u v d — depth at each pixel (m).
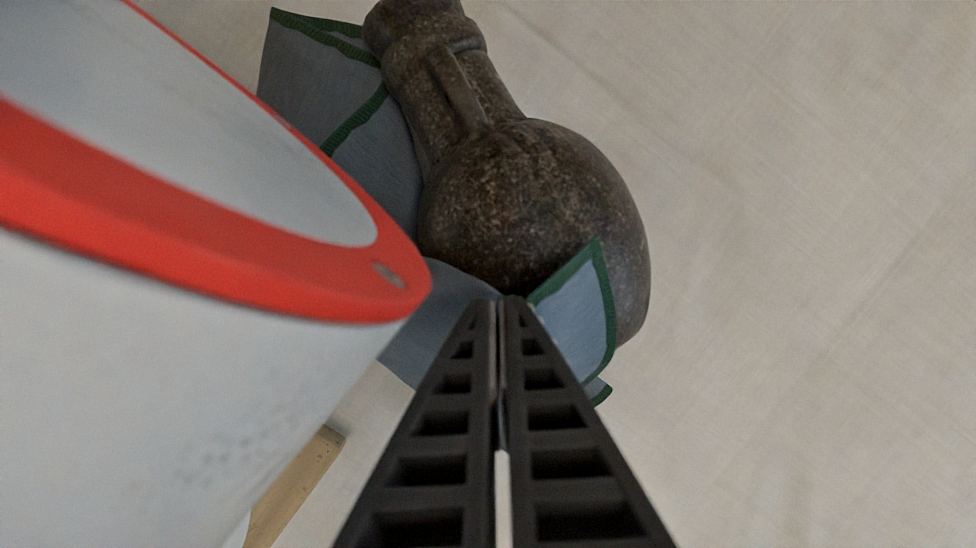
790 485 0.267
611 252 0.167
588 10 0.231
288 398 0.054
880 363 0.260
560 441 0.083
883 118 0.244
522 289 0.163
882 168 0.247
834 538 0.272
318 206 0.073
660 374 0.256
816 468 0.266
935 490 0.271
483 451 0.081
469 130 0.175
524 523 0.070
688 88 0.238
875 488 0.269
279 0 0.225
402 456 0.082
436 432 0.094
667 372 0.256
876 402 0.263
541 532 0.078
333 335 0.052
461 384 0.100
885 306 0.256
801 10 0.236
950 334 0.260
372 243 0.078
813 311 0.255
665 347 0.254
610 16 0.232
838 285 0.254
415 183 0.219
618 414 0.257
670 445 0.261
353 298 0.050
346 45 0.224
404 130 0.219
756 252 0.250
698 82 0.238
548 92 0.235
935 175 0.249
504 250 0.162
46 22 0.056
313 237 0.058
